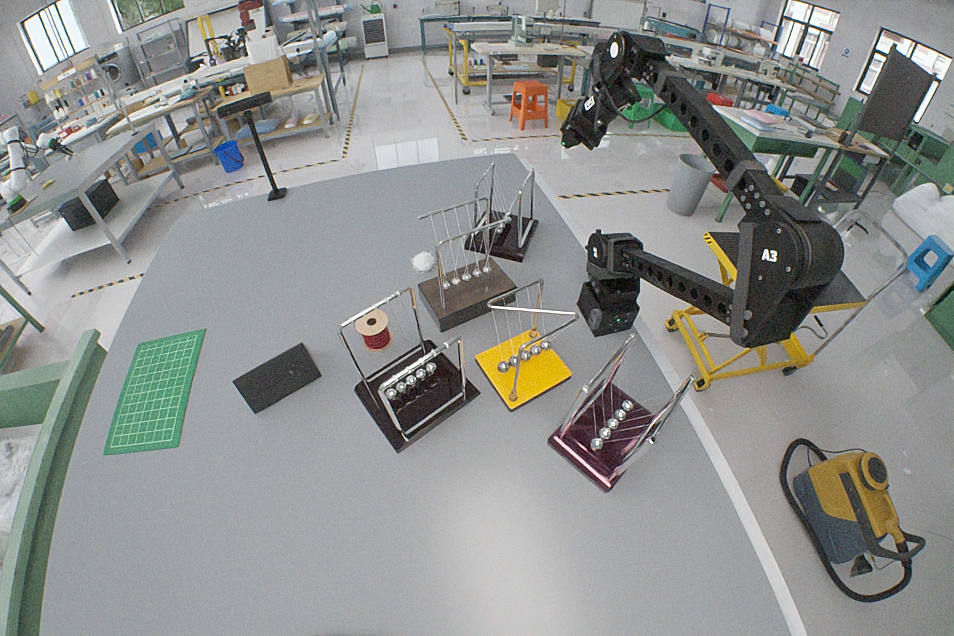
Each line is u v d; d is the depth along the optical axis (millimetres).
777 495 1193
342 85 5105
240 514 469
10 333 1416
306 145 3409
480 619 396
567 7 6839
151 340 691
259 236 944
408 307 762
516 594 419
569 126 575
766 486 1226
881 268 2254
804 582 937
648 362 671
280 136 3672
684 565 429
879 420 1354
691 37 4100
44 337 1692
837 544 909
